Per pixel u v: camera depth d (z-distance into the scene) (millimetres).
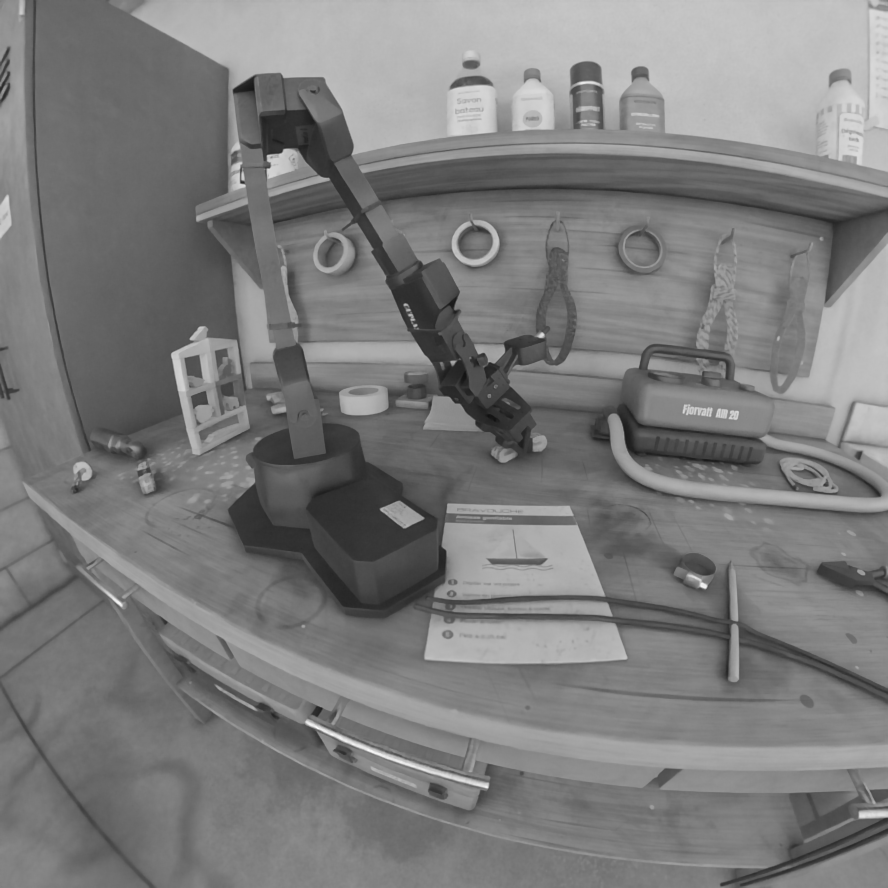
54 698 680
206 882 395
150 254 664
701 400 464
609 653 213
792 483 404
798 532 309
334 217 764
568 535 349
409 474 491
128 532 333
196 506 398
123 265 605
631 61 465
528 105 480
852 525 300
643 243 594
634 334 664
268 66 660
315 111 230
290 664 229
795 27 319
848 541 276
